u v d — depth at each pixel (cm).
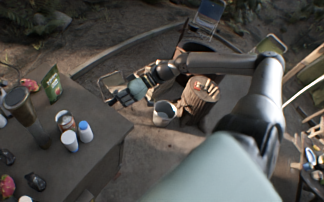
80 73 197.7
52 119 75.5
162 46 258.3
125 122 82.5
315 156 147.9
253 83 30.3
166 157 186.8
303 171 132.0
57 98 78.5
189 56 46.6
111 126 80.3
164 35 275.9
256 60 36.3
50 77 65.8
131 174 173.0
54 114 76.6
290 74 242.9
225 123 24.4
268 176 21.6
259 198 13.5
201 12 262.0
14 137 68.2
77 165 71.1
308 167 127.9
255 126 21.3
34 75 82.3
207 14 262.6
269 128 20.0
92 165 72.4
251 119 22.8
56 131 74.0
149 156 183.3
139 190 169.2
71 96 81.8
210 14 260.8
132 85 55.4
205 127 204.8
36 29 174.3
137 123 193.8
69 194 67.2
